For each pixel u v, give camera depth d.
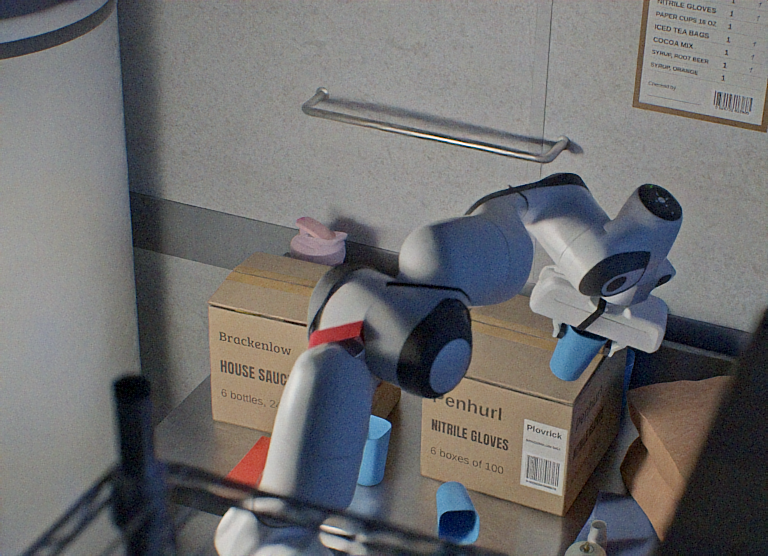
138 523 1.034
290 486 1.936
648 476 2.668
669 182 2.842
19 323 2.776
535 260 3.008
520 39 2.819
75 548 3.054
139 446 1.014
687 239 2.879
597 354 2.656
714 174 2.805
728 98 2.692
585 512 2.678
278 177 3.126
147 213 3.269
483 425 2.642
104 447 3.023
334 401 1.898
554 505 2.659
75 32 2.635
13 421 2.857
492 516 2.656
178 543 3.667
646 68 2.720
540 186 2.234
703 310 2.932
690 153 2.803
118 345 2.984
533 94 2.855
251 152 3.122
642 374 2.990
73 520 3.024
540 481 2.648
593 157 2.872
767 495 0.634
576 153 2.880
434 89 2.922
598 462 2.792
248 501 1.017
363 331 1.935
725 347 2.943
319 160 3.076
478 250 1.983
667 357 2.955
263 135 3.095
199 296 3.326
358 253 3.132
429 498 2.688
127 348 3.027
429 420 2.680
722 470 0.646
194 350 3.395
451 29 2.857
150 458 1.023
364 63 2.948
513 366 2.627
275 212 3.165
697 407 2.662
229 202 3.193
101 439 3.008
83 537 3.057
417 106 2.950
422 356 1.895
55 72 2.630
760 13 2.614
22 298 2.758
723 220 2.838
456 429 2.667
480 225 2.012
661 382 2.983
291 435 1.918
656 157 2.829
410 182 3.027
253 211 3.182
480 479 2.694
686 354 2.938
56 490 2.969
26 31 2.565
